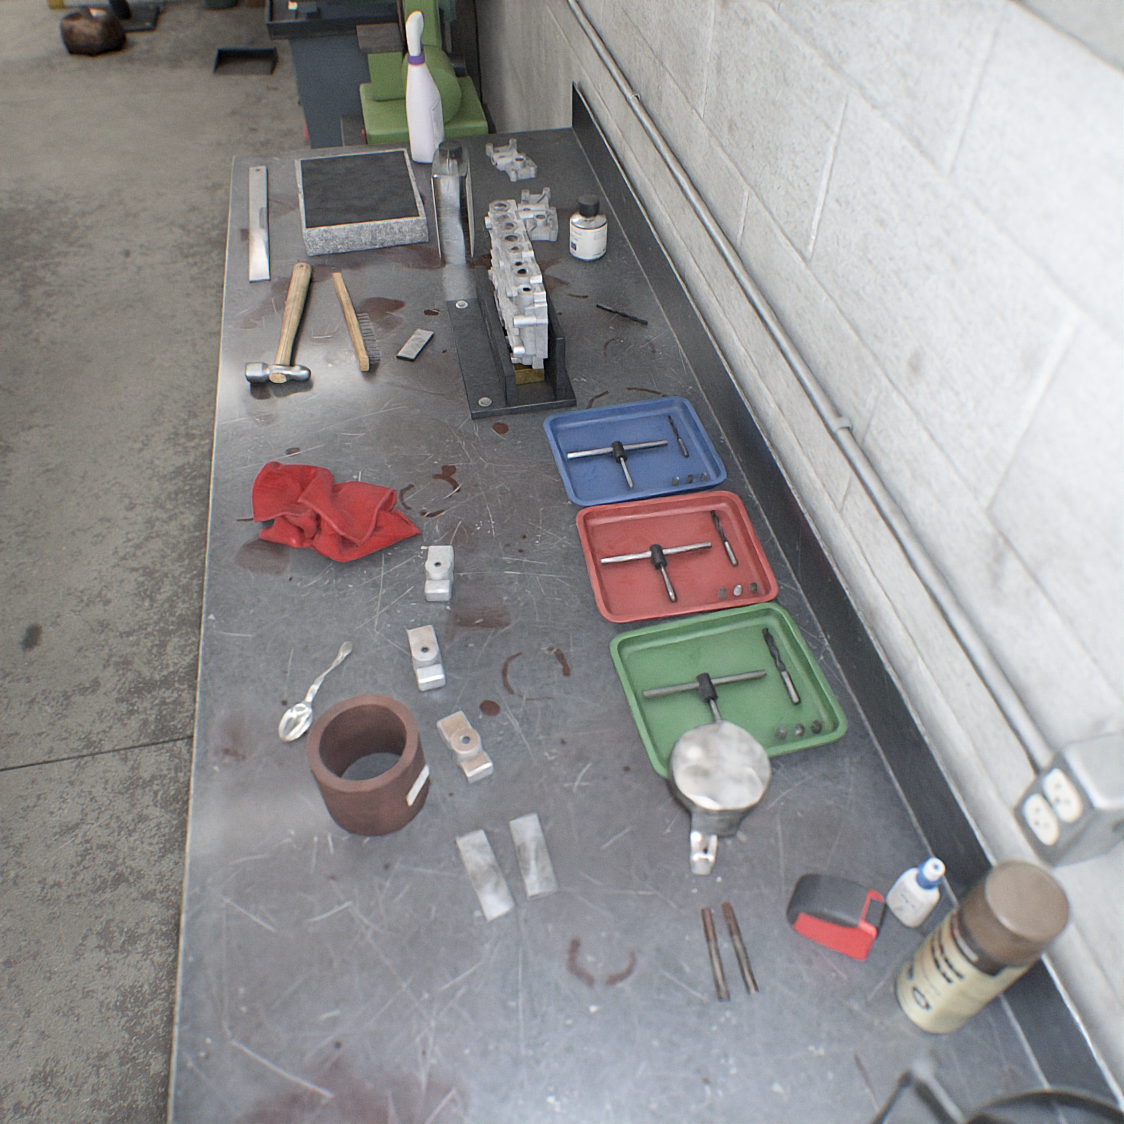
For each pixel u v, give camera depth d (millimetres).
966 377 792
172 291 3219
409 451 1356
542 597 1172
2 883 1813
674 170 1417
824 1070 813
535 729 1043
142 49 4706
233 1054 819
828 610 1108
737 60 1167
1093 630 685
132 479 2583
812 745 1007
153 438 2700
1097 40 565
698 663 1100
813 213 1026
